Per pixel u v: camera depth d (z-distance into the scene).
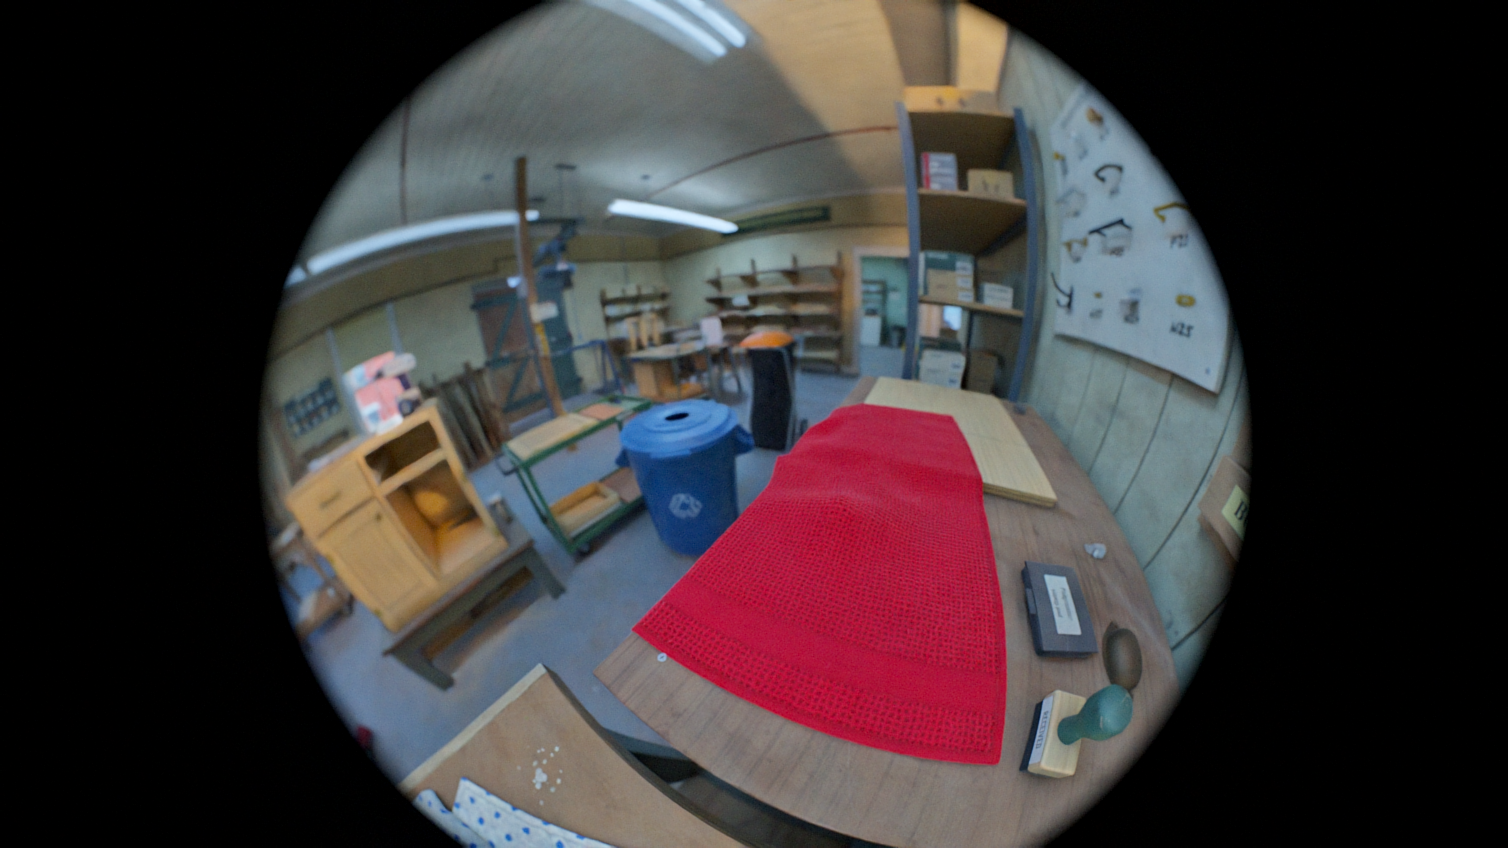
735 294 4.586
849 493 0.330
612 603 1.202
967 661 0.148
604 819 0.091
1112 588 0.138
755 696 0.156
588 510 1.480
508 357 3.425
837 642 0.188
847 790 0.089
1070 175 0.209
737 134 1.794
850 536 0.274
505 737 0.134
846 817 0.072
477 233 2.187
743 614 0.220
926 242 1.195
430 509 0.893
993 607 0.181
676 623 0.211
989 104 0.313
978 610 0.184
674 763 0.374
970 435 0.443
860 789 0.088
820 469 0.411
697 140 1.835
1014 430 0.449
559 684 0.222
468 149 0.743
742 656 0.185
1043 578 0.177
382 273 1.258
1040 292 0.564
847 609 0.214
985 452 0.387
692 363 5.068
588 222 3.485
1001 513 0.287
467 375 2.433
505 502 1.279
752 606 0.226
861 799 0.081
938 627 0.182
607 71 0.654
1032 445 0.424
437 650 0.596
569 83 0.638
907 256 3.361
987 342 1.256
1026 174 0.364
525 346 3.650
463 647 0.785
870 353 6.494
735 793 0.418
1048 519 0.256
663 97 1.087
